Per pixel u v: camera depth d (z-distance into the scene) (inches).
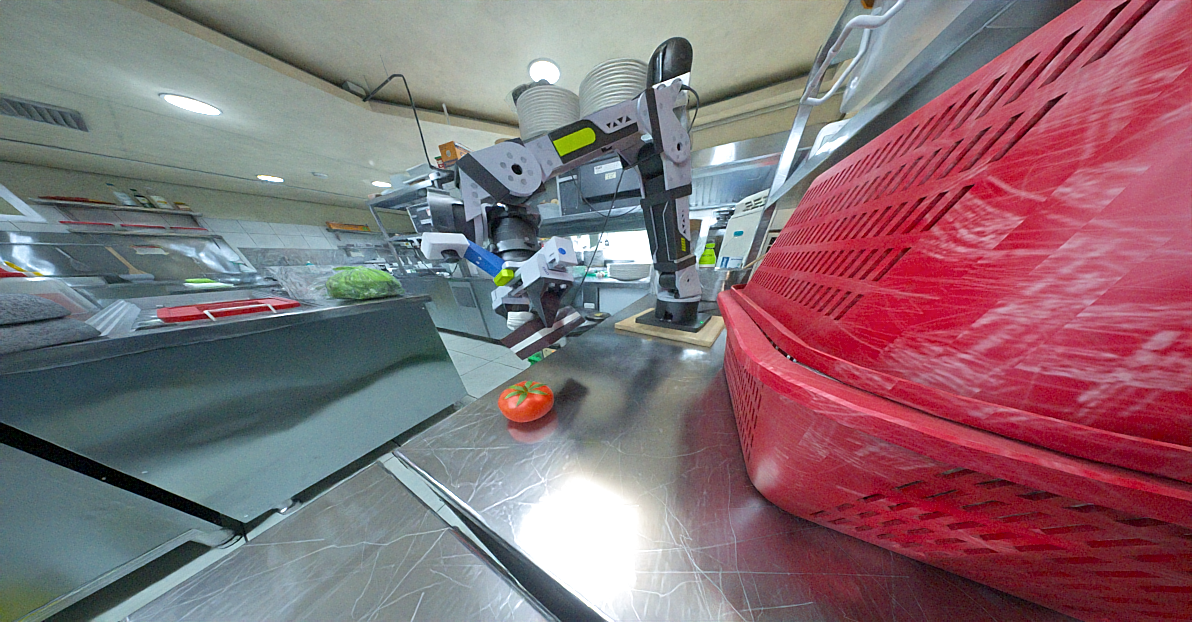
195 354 19.51
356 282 29.06
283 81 45.43
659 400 10.01
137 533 19.83
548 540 5.13
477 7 37.16
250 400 22.59
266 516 27.63
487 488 6.34
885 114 8.91
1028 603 4.03
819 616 3.95
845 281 4.09
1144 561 2.64
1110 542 2.69
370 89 53.94
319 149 72.34
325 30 40.14
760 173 75.48
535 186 9.31
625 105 9.49
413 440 8.13
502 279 9.53
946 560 4.16
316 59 45.73
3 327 13.84
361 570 4.71
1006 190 2.36
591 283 48.48
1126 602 3.15
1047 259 2.13
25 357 14.38
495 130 65.57
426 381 38.02
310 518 5.70
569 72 50.58
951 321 2.61
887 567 4.54
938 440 2.27
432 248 7.86
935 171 3.23
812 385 3.13
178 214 98.27
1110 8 2.12
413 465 7.13
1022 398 2.31
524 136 41.81
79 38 36.01
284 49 43.44
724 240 44.35
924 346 2.78
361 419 31.13
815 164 14.26
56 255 82.60
